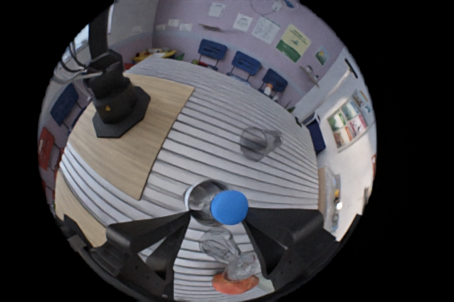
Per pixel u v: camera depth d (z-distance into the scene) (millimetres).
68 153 128
